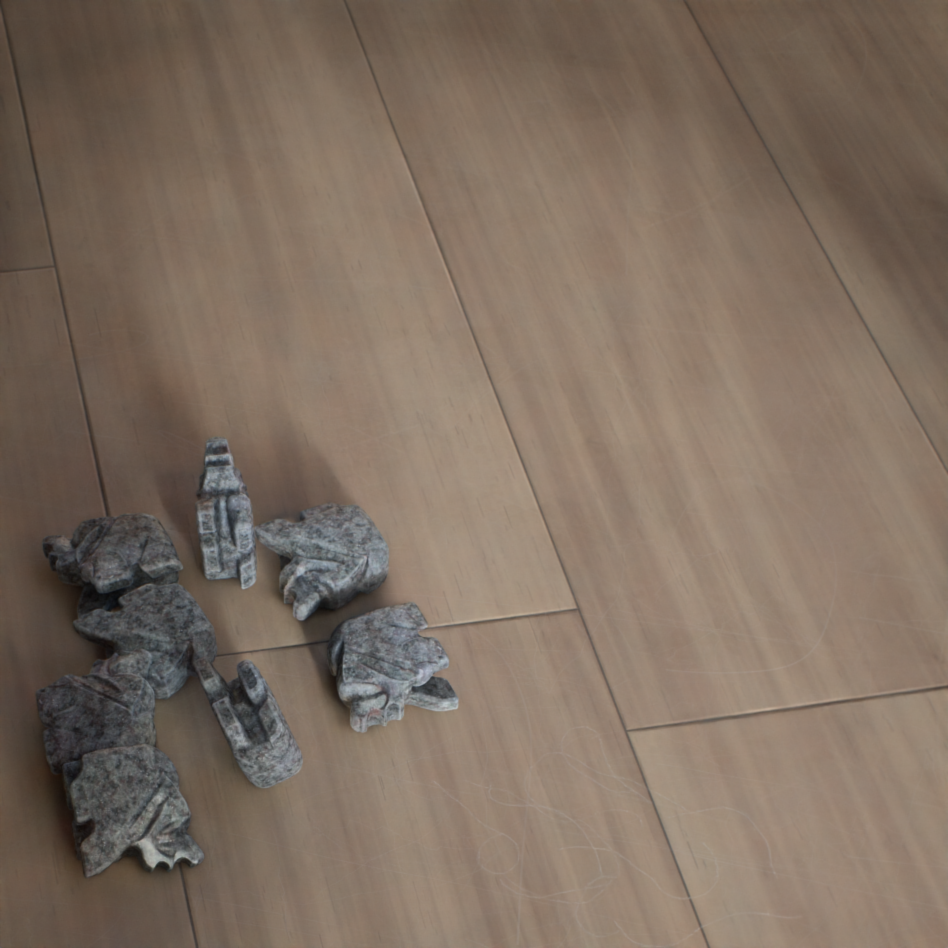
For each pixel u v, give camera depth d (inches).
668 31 48.96
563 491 39.50
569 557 38.45
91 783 33.31
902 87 47.82
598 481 39.69
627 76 47.81
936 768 35.62
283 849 34.24
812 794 35.21
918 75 48.13
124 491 39.21
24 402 40.64
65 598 37.51
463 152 45.90
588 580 38.11
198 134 46.06
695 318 42.67
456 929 33.36
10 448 39.84
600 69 47.96
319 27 48.71
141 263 43.30
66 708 34.59
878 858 34.43
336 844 34.33
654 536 38.84
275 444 40.09
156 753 33.65
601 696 36.42
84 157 45.45
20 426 40.22
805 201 45.14
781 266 43.76
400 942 33.18
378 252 43.71
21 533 38.48
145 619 35.88
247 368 41.40
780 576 38.29
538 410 40.86
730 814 34.91
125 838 33.25
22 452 39.78
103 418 40.41
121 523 37.38
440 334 42.17
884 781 35.42
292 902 33.60
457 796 35.00
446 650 36.98
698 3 49.71
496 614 37.54
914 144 46.50
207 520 36.32
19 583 37.71
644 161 45.87
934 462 40.24
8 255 43.35
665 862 34.27
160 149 45.69
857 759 35.70
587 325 42.45
